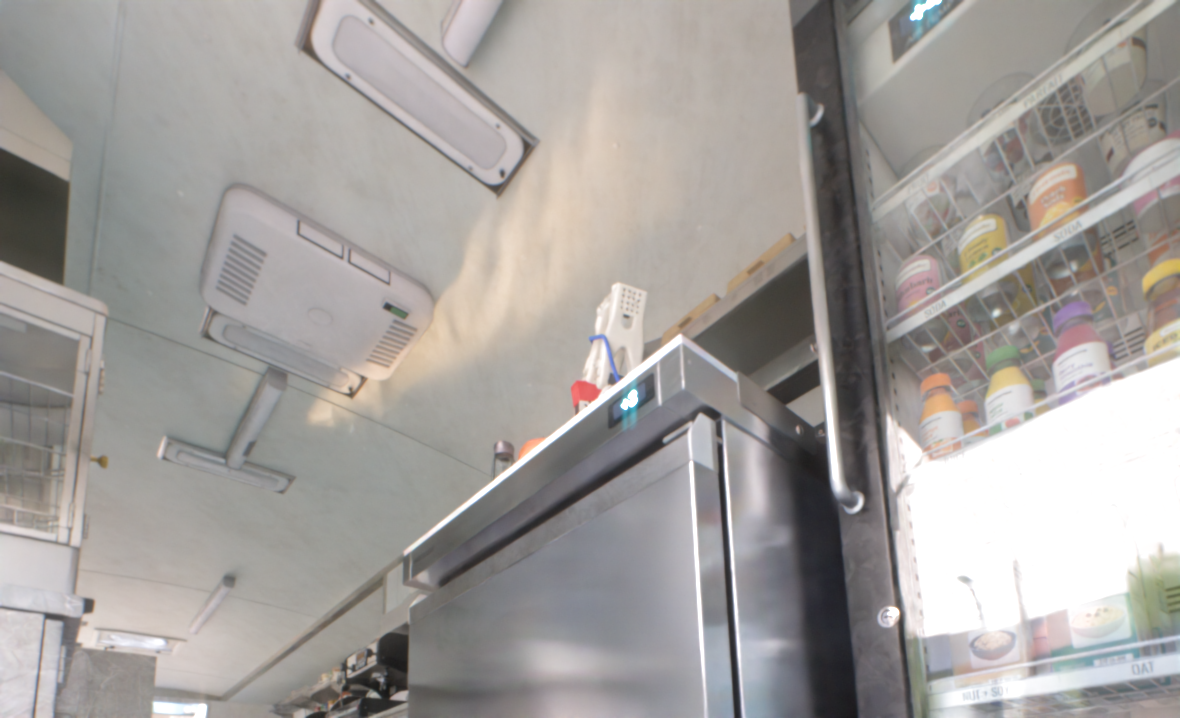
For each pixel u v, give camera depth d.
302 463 2.709
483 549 1.056
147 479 2.773
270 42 1.262
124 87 1.317
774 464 0.801
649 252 1.749
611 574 0.765
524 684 0.884
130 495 2.891
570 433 0.831
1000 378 0.837
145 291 1.817
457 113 1.387
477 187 1.573
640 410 0.731
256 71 1.309
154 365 2.105
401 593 3.487
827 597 0.848
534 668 0.869
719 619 0.675
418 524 3.214
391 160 1.502
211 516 3.125
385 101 1.360
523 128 1.440
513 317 1.967
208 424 2.428
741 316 1.441
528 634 0.887
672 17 1.252
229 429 2.465
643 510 0.732
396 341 1.934
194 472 2.742
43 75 1.282
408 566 1.181
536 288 1.864
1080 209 0.772
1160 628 0.864
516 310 1.941
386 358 2.005
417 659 1.148
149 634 4.860
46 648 0.984
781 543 0.785
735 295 1.373
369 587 3.857
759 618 0.727
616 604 0.753
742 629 0.700
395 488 2.904
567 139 1.469
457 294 1.882
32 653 0.970
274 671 5.730
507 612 0.933
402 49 1.270
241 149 1.457
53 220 1.204
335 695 5.802
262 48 1.271
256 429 2.366
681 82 1.360
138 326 1.939
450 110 1.380
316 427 2.475
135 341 1.997
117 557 3.514
